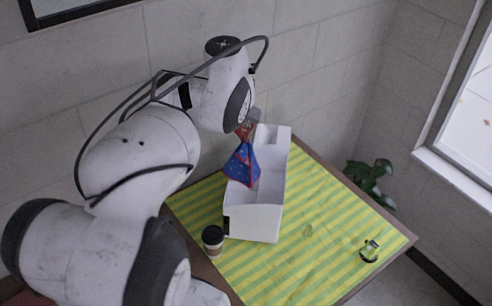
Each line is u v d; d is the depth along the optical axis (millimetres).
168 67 1028
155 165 434
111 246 388
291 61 1324
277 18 1162
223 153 1399
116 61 921
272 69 1289
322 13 1272
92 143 1021
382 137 1866
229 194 1174
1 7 693
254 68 740
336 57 1472
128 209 417
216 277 1119
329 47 1407
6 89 791
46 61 812
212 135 1304
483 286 1701
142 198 422
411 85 1609
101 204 416
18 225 402
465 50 1419
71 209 424
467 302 1813
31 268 391
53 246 387
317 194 1352
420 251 1956
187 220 1257
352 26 1416
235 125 726
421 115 1629
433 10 1387
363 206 1320
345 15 1352
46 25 748
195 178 1386
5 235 402
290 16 1190
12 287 1060
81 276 378
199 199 1319
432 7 1385
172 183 468
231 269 1138
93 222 407
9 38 735
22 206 424
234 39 721
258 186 1166
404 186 1875
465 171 1635
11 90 800
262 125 1257
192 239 1208
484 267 1657
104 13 830
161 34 954
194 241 1203
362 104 1832
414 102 1632
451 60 1412
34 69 806
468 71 1452
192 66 1076
